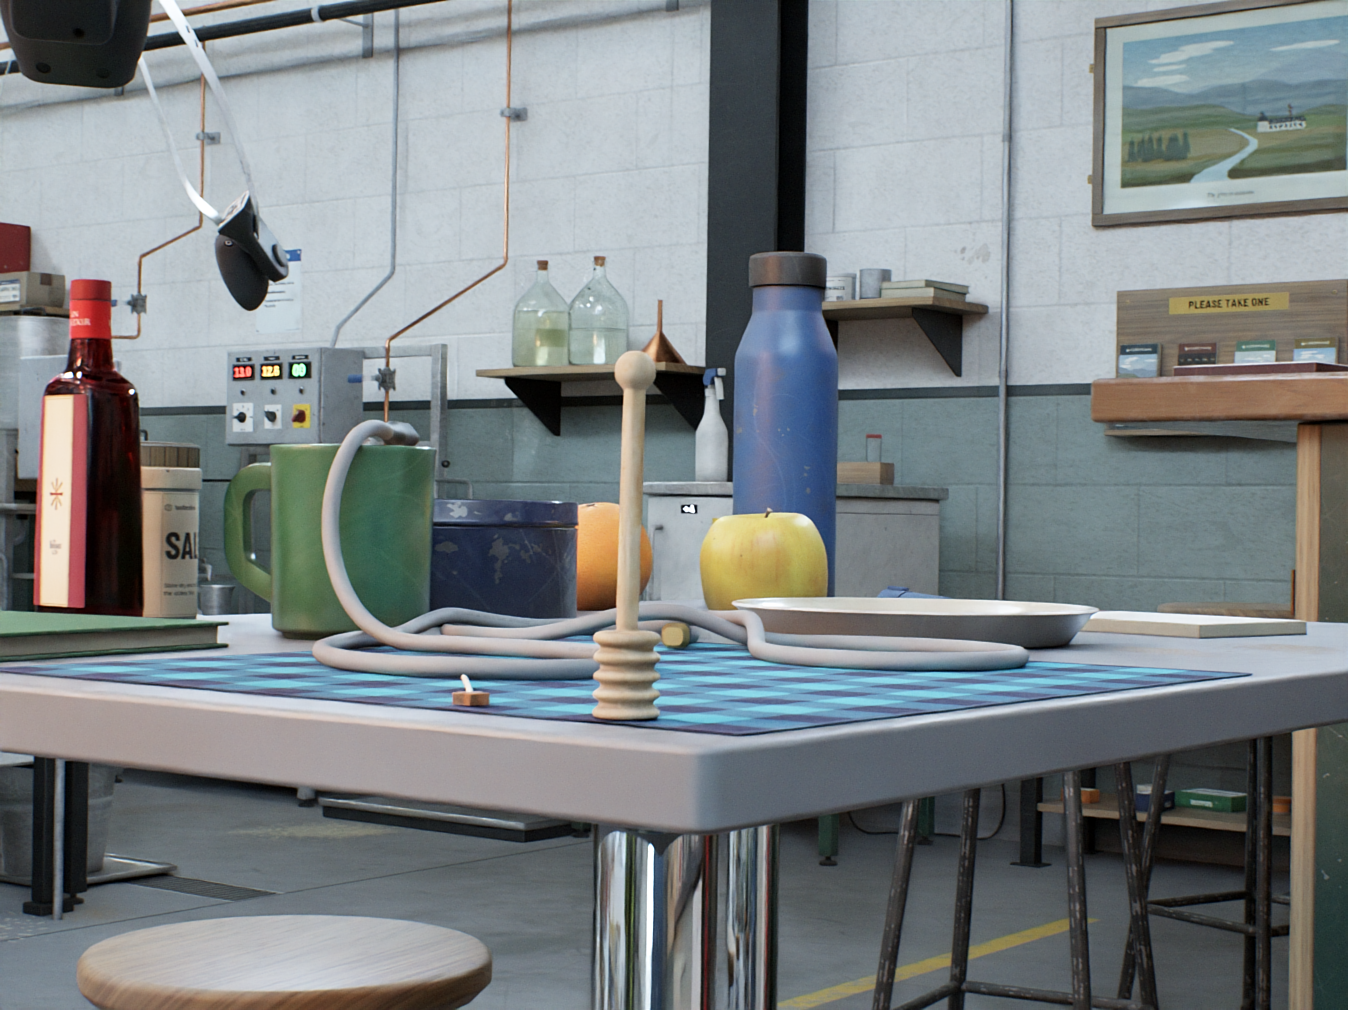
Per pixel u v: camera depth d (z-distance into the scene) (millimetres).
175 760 739
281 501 1091
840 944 4243
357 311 6828
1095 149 5542
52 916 4406
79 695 769
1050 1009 3704
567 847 5433
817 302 1539
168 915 4437
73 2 920
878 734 681
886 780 685
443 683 808
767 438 1519
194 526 1216
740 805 622
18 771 4786
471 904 4616
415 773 674
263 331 7343
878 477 5501
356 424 6656
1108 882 5029
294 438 6589
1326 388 2113
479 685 801
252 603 6994
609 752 630
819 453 1524
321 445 1077
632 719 666
